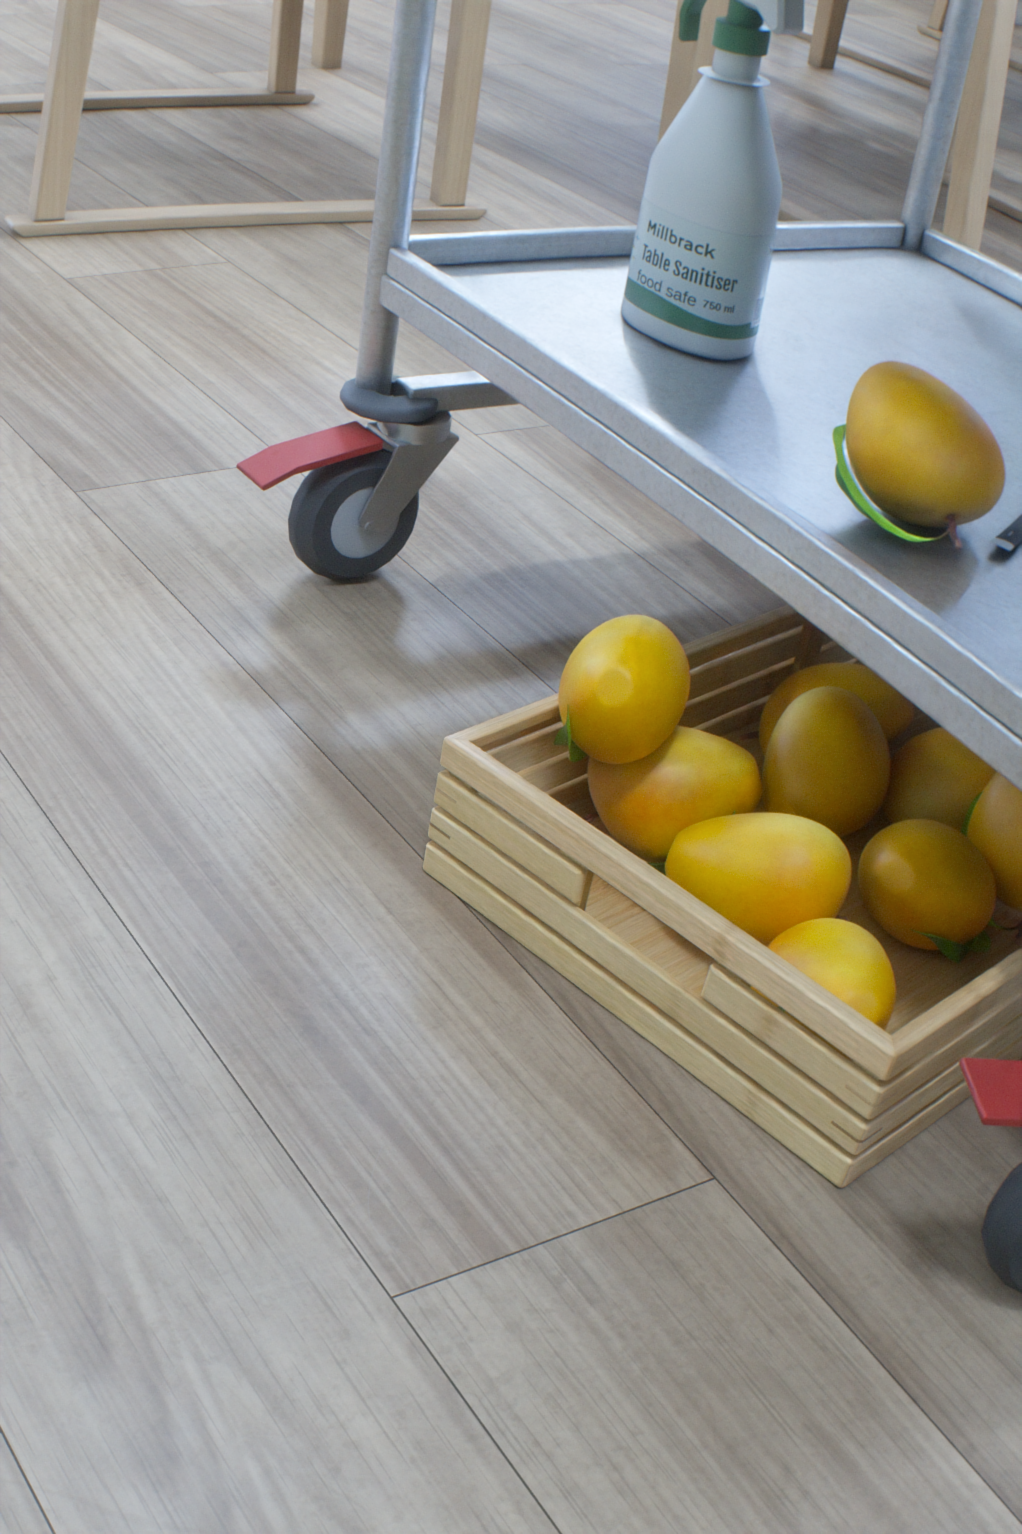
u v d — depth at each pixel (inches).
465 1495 28.69
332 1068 36.19
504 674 48.19
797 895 36.59
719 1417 30.07
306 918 39.76
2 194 78.01
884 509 36.84
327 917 39.83
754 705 46.43
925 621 32.37
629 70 107.54
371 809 43.04
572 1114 35.57
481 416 61.51
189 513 54.28
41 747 44.21
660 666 37.99
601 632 38.80
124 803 42.63
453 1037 37.09
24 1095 35.11
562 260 48.97
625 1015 37.56
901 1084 33.17
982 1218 33.90
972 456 35.43
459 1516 28.37
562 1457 29.33
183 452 57.61
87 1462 28.80
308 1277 32.05
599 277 48.08
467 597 51.33
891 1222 33.73
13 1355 30.35
